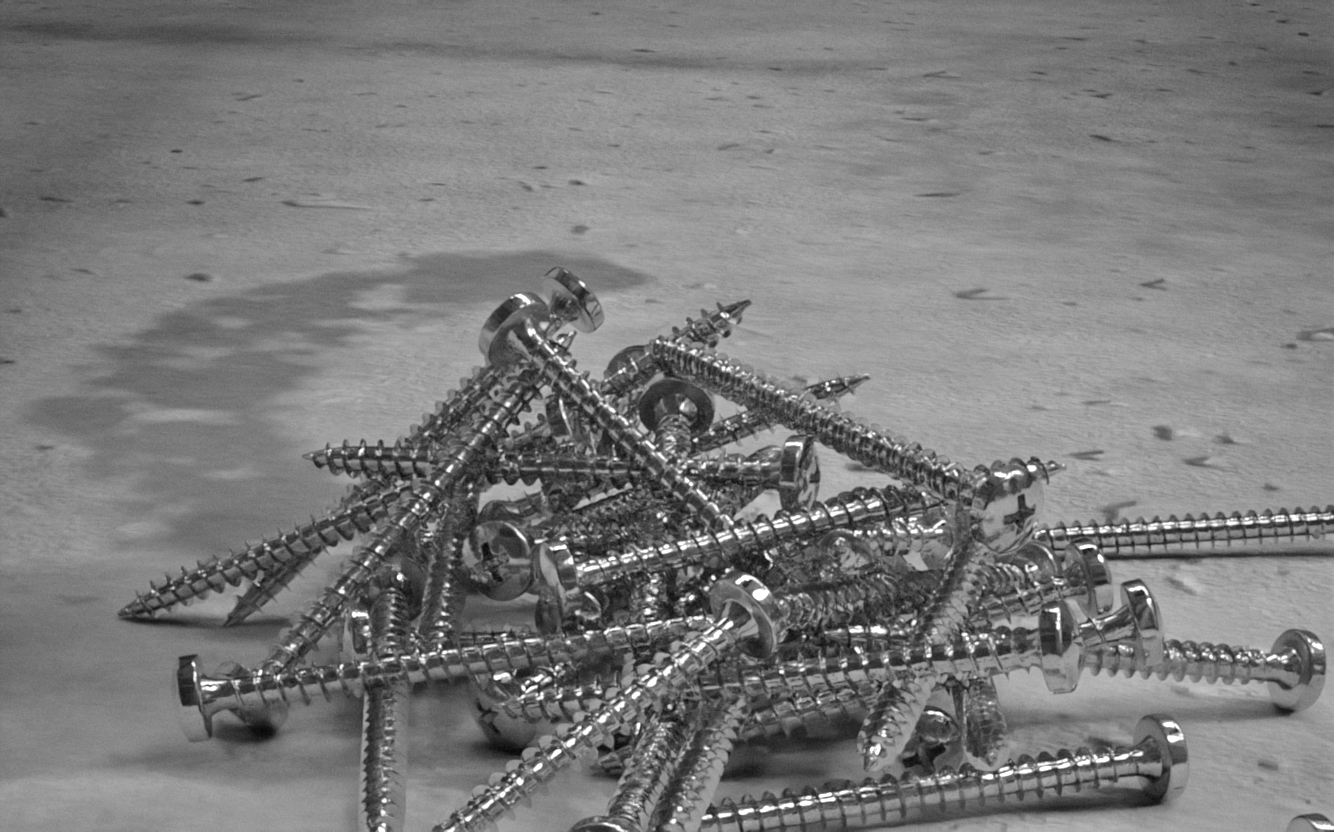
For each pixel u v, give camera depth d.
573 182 0.645
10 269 0.549
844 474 0.437
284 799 0.315
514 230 0.595
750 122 0.725
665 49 0.835
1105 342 0.520
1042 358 0.508
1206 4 0.968
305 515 0.410
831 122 0.728
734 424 0.373
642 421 0.364
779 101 0.756
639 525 0.350
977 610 0.336
